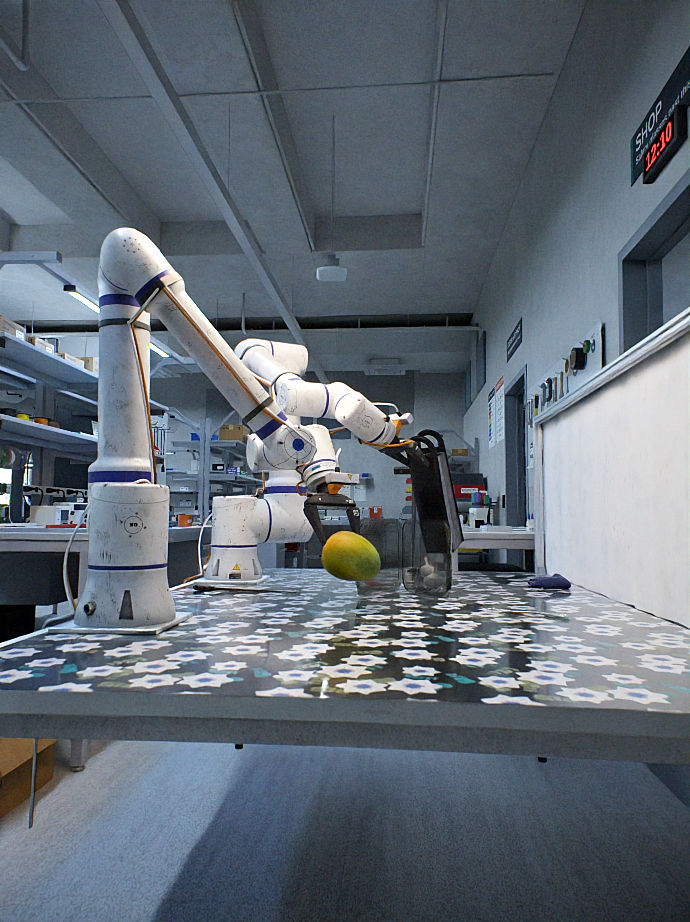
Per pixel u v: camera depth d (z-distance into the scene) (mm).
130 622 1237
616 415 1784
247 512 2151
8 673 926
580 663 1008
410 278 7201
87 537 2478
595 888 1701
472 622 1378
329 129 5071
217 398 11036
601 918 1579
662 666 999
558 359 3887
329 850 1860
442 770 2437
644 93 2583
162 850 1861
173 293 1421
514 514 5710
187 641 1151
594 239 3195
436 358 8831
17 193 6164
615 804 2185
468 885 1699
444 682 881
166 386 11166
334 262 4751
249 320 8750
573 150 3606
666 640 1211
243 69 3892
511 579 2329
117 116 4957
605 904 1634
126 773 2400
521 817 2076
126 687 848
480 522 3519
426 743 798
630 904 1638
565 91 3805
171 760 2521
